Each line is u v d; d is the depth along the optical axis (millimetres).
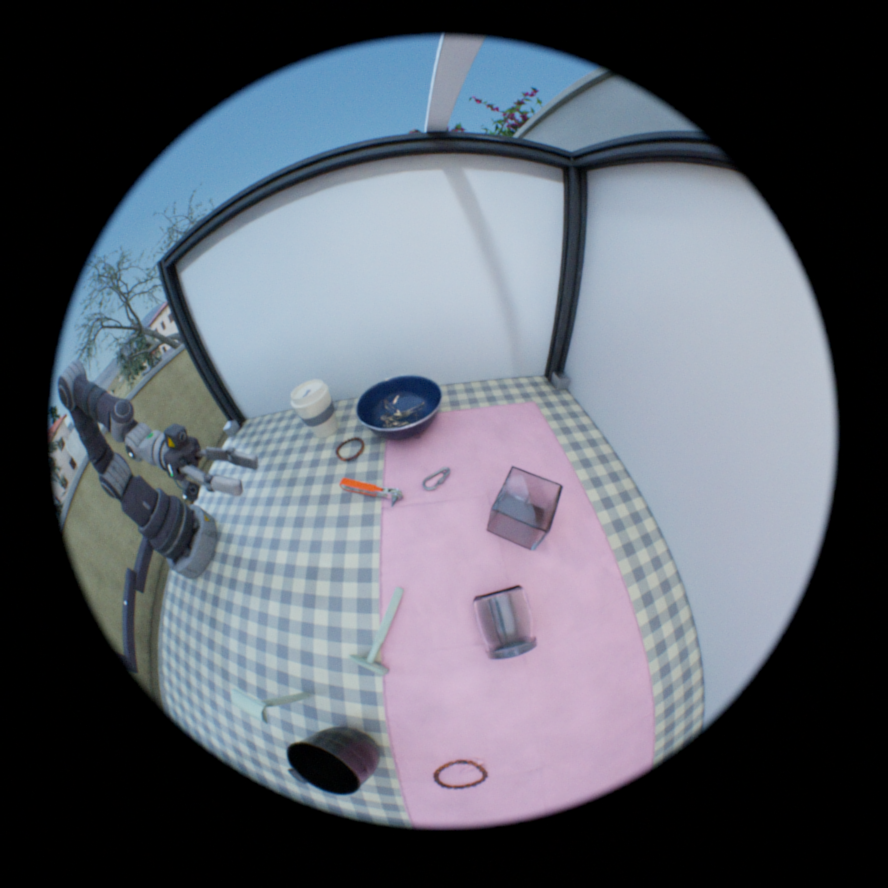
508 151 206
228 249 265
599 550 277
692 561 184
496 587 265
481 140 194
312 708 125
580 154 171
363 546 320
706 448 185
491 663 190
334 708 133
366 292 426
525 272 424
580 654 175
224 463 461
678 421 238
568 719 105
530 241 373
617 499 333
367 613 246
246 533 323
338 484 407
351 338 495
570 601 233
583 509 331
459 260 401
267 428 551
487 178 273
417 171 257
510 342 548
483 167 255
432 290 443
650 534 272
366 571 291
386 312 465
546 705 131
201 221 163
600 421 450
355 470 429
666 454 268
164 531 185
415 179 269
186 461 154
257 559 289
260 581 261
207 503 366
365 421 467
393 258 384
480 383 612
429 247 377
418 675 183
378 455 454
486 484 388
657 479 289
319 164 188
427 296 451
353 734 93
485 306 479
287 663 171
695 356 186
